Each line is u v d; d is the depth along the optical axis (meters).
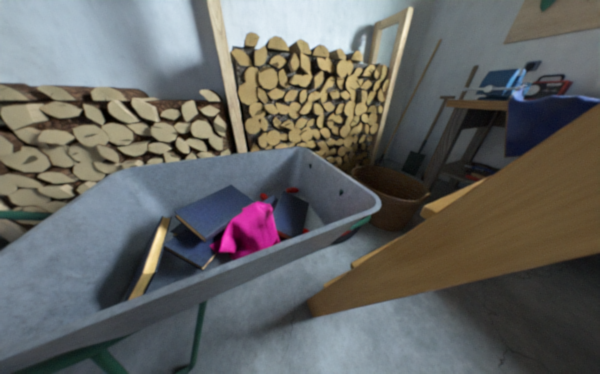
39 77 0.799
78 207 0.432
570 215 0.108
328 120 1.246
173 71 1.000
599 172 0.097
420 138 1.964
